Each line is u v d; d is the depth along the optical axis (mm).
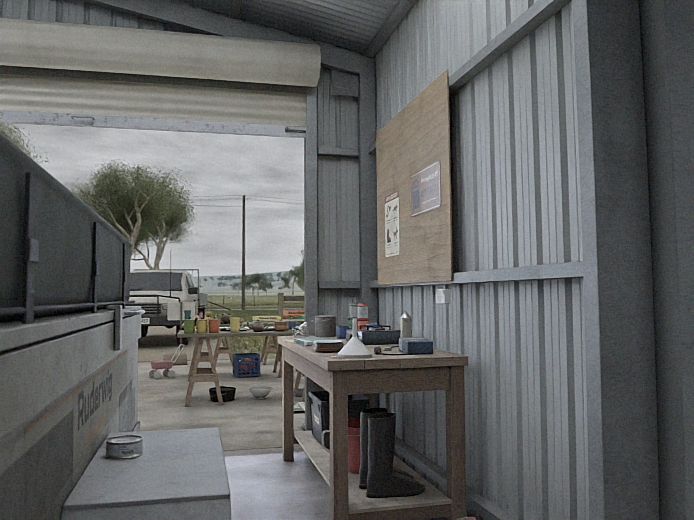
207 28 4447
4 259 806
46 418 955
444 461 3365
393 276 4012
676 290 1741
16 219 852
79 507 1070
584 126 1846
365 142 4685
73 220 1239
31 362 825
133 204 47067
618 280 1795
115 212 45635
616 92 1839
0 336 692
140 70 4169
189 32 4556
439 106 3269
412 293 3929
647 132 1860
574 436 2236
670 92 1773
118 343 1656
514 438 2625
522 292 2576
